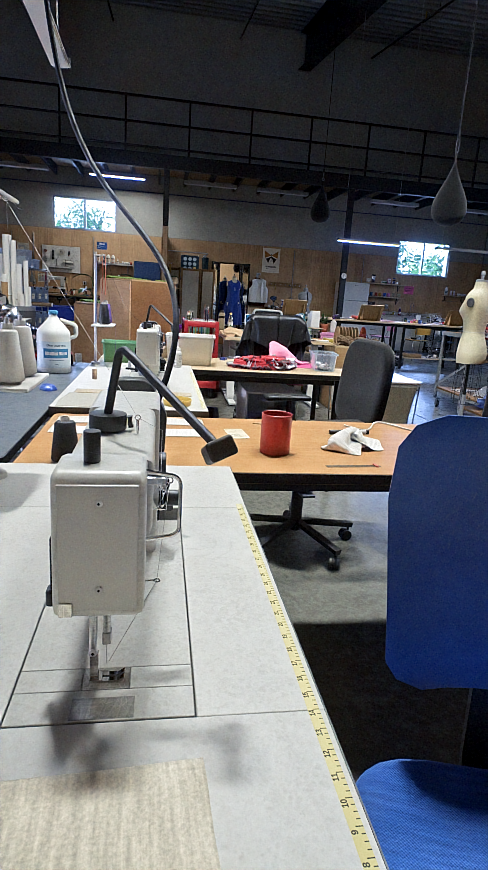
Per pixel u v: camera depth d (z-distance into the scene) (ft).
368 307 33.412
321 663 5.987
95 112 42.593
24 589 2.411
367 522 9.939
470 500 2.798
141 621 2.237
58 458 4.275
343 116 45.411
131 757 1.586
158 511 3.298
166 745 1.636
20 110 41.795
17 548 2.775
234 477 4.091
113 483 1.612
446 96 46.260
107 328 20.419
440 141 47.096
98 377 8.113
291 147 45.391
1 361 3.299
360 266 48.668
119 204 3.566
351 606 7.152
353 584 7.715
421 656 2.875
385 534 9.472
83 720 1.709
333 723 5.147
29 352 3.646
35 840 1.327
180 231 45.691
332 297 48.973
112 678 1.887
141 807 1.430
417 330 40.333
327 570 8.065
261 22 42.069
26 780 1.485
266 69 43.671
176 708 1.784
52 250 44.387
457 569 2.808
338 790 1.524
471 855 2.390
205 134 44.162
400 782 2.715
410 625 2.823
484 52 44.149
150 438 2.094
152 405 2.617
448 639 2.858
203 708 1.792
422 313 50.620
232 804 1.461
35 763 1.545
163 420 3.163
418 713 5.347
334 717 5.222
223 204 45.681
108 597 1.687
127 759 1.578
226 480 4.003
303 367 11.458
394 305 50.025
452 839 2.456
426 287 50.065
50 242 44.352
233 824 1.406
